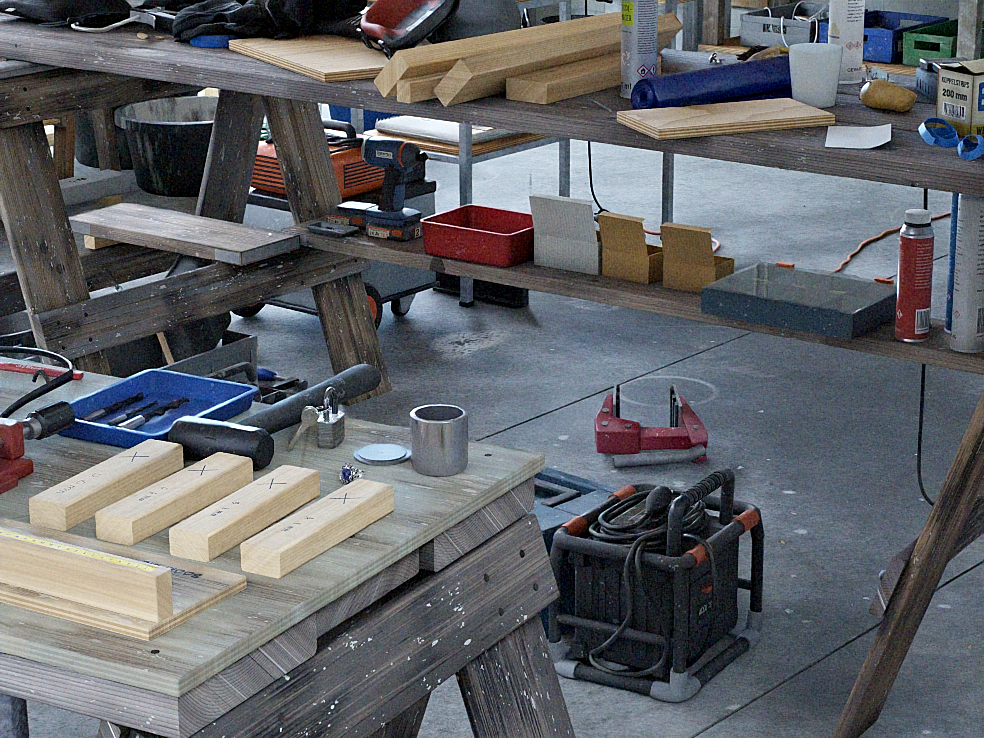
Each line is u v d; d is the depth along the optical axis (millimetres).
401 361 5733
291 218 5840
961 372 5623
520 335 5943
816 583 4368
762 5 9197
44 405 2664
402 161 5125
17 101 4772
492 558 2423
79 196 7272
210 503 2349
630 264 4830
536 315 6119
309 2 4685
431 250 5044
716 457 5046
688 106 3999
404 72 4137
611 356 5764
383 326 6028
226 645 2022
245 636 2041
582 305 6209
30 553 2098
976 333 4330
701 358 5744
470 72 4044
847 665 4018
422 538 2290
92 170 7838
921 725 3794
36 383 2743
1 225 7104
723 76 4127
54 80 4850
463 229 4969
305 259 5323
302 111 5406
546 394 5475
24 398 2576
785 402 5408
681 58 4567
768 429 5224
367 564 2204
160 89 5062
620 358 5748
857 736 3743
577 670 3954
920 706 3861
